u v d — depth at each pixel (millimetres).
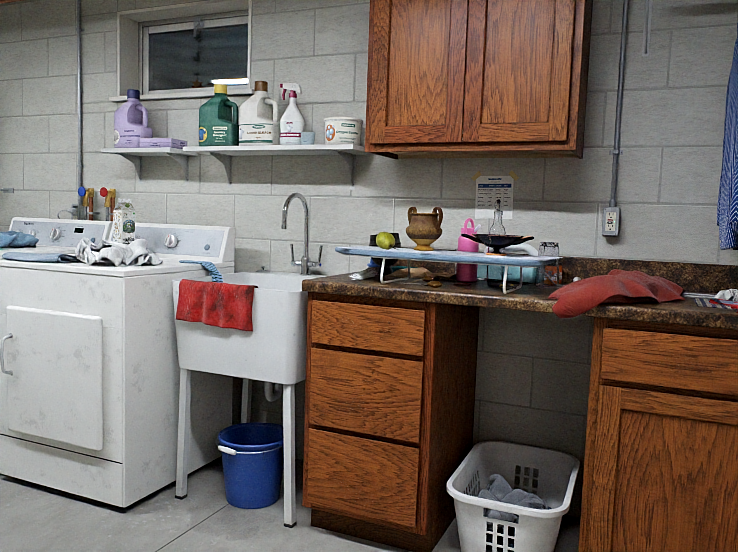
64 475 2511
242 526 2349
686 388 1749
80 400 2406
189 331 2446
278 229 2966
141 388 2433
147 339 2444
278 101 2919
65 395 2436
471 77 2232
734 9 2182
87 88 3376
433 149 2326
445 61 2274
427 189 2663
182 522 2364
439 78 2287
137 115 3122
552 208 2467
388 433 2118
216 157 2946
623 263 2358
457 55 2246
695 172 2263
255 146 2727
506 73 2192
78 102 3377
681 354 1748
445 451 2290
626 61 2327
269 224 2984
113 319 2352
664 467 1794
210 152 2888
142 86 3400
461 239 2331
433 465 2165
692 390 1762
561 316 1833
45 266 2468
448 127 2277
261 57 2939
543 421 2538
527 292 2061
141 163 3259
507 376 2583
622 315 1795
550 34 2126
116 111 3114
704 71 2230
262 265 3015
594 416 1871
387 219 2745
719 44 2207
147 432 2479
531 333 2533
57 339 2433
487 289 2109
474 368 2601
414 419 2078
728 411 1712
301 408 2982
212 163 3089
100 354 2365
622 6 2320
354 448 2173
